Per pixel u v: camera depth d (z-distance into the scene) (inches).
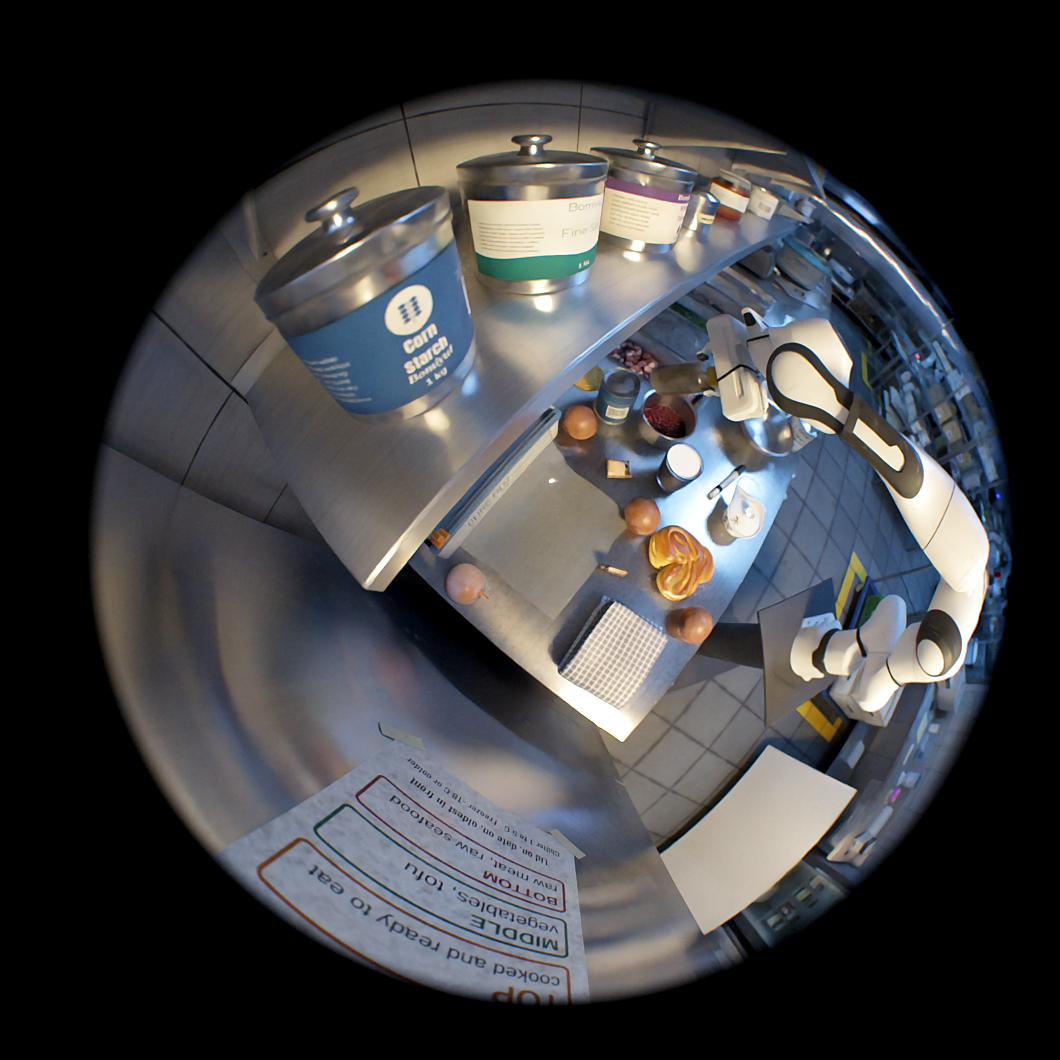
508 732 18.31
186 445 6.29
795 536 63.87
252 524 12.00
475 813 8.49
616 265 9.48
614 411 27.83
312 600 13.13
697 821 50.92
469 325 7.13
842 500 66.20
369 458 7.78
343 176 3.24
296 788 3.95
